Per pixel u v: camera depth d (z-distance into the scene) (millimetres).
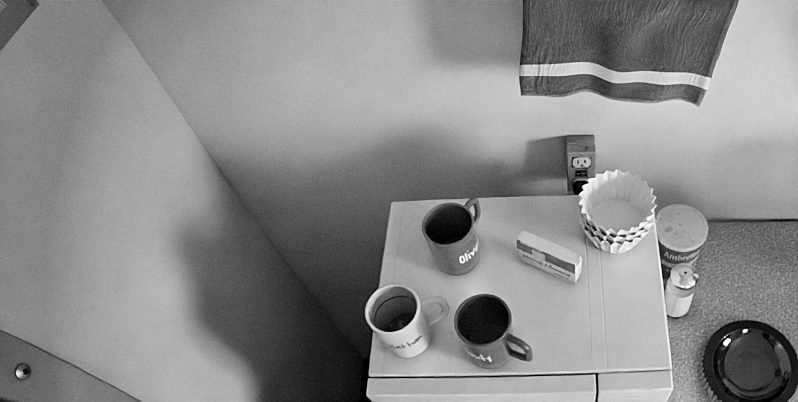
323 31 842
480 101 1005
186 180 984
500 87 979
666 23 765
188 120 972
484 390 865
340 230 1326
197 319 1020
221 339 1106
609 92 881
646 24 764
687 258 1182
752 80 978
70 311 691
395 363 880
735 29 881
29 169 625
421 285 944
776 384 1141
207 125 990
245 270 1218
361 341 1886
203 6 767
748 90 999
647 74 844
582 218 925
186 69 868
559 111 1036
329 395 1686
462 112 1025
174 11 766
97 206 746
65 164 682
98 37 731
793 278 1270
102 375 748
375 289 1581
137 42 805
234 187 1158
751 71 959
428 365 880
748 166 1185
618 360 888
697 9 741
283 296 1410
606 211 969
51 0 650
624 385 872
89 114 723
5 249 593
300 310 1511
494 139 1092
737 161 1171
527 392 865
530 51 809
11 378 266
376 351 889
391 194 1221
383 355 886
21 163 614
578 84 877
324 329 1675
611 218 963
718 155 1154
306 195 1203
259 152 1071
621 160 1161
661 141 1115
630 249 981
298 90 944
